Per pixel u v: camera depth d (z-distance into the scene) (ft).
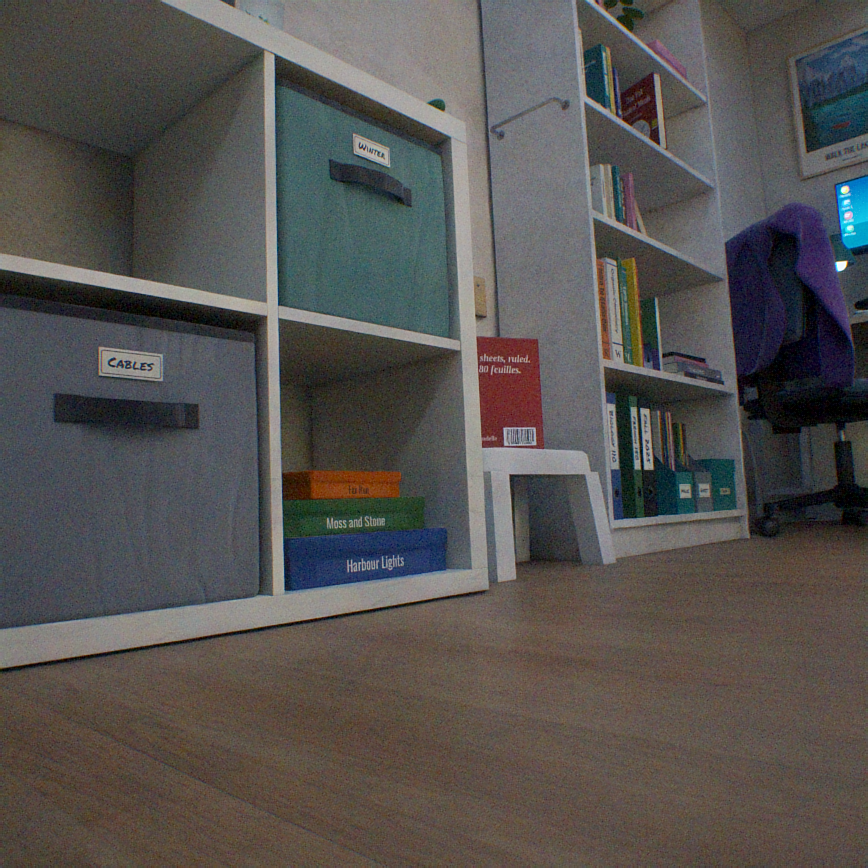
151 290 2.630
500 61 6.261
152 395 2.615
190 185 3.496
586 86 6.272
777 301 7.056
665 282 7.447
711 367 7.497
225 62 3.170
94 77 3.219
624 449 5.792
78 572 2.373
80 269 2.453
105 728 1.550
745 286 7.581
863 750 1.212
